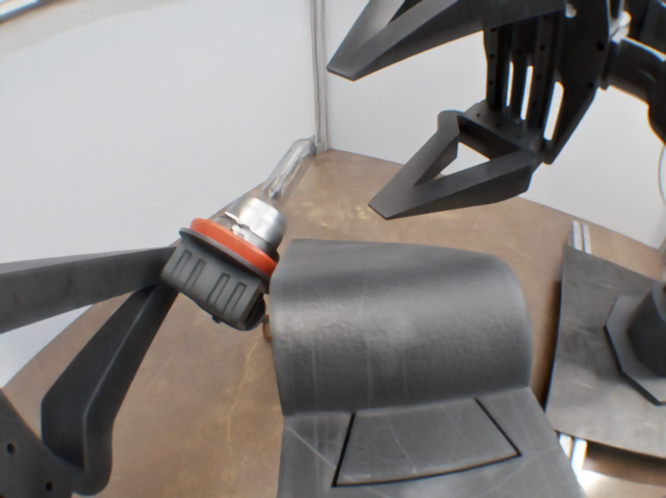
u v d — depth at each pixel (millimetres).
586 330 375
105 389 56
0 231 310
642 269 522
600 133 552
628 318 367
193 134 602
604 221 645
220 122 650
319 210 719
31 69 276
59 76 324
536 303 484
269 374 411
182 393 381
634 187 554
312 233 654
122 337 66
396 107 815
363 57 70
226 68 605
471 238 628
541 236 627
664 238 542
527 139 132
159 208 589
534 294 500
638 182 541
